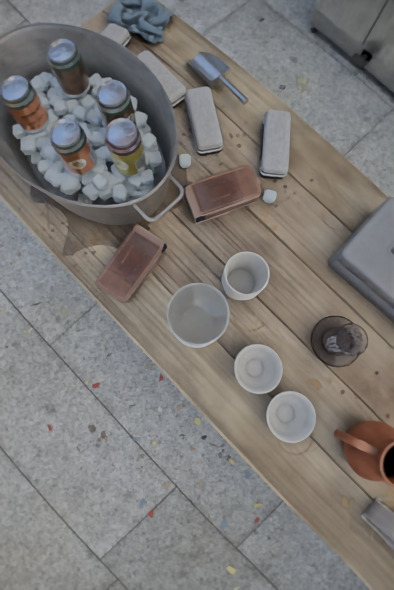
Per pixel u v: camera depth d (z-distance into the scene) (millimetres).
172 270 836
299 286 832
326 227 856
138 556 1530
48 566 1517
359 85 1917
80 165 715
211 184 827
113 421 1623
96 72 841
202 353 805
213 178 829
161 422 1624
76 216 855
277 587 1512
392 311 781
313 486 762
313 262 842
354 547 741
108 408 1632
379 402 791
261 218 858
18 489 1570
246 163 881
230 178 829
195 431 1619
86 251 841
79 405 1633
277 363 757
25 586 1504
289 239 850
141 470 1590
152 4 931
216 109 904
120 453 1601
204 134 843
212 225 854
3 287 1718
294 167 880
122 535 1544
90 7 1988
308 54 1945
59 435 1611
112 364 1664
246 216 859
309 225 856
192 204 819
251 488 1582
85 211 744
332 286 833
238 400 789
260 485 1584
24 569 1514
